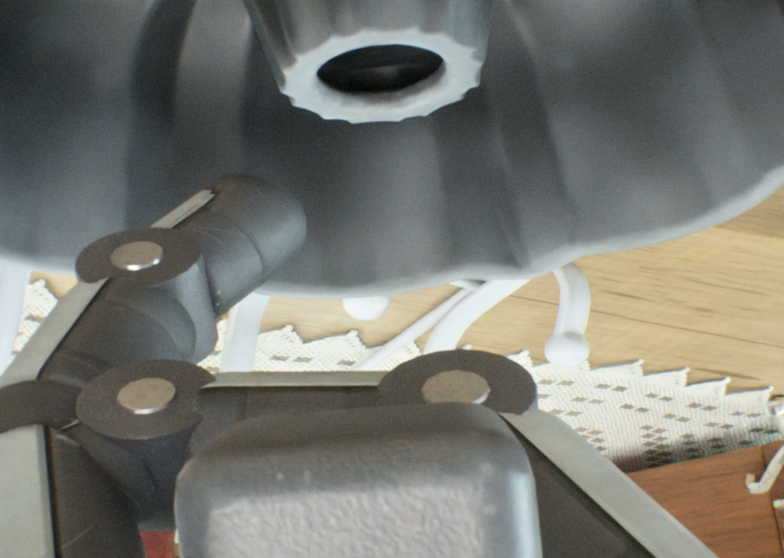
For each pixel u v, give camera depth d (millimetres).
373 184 502
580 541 167
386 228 498
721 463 892
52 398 195
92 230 466
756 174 450
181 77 499
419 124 502
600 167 484
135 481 190
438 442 86
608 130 487
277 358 781
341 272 494
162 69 494
